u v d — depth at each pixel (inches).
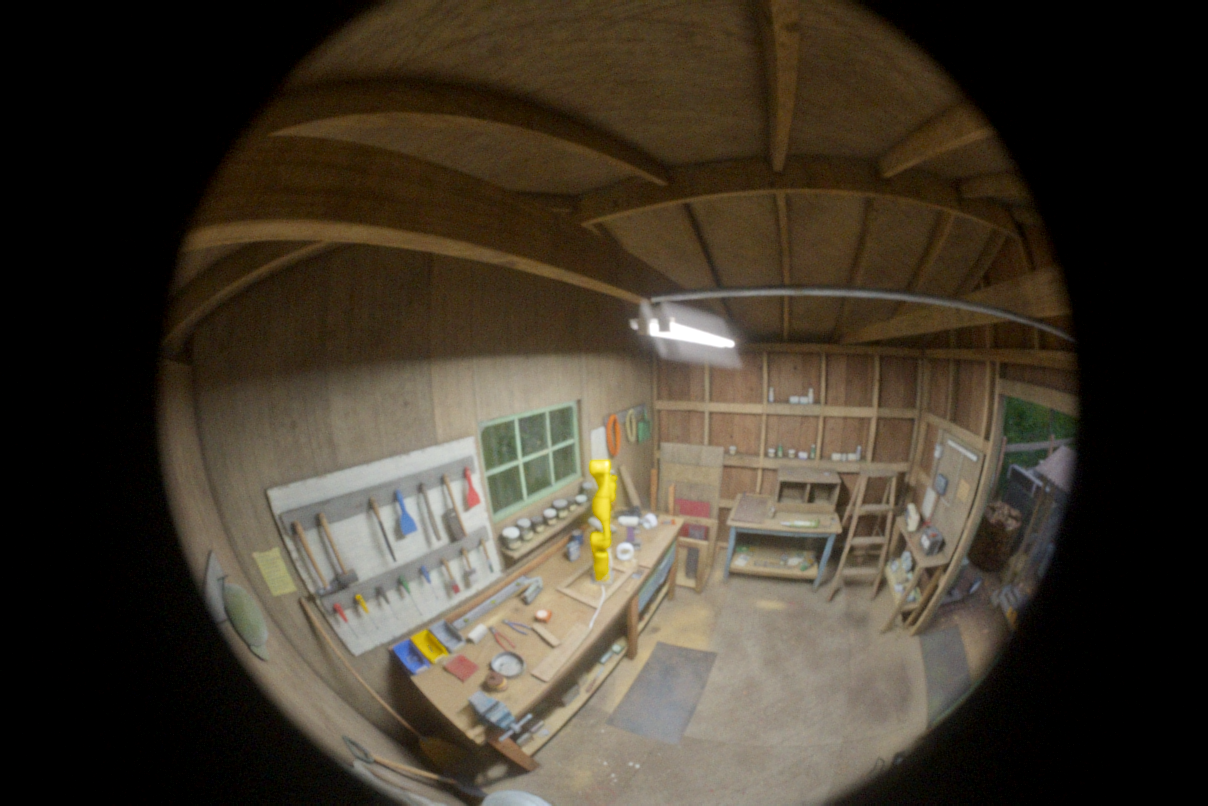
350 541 29.48
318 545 24.04
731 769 21.36
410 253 39.25
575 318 82.29
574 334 82.25
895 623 46.31
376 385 36.74
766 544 107.38
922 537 49.12
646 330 28.57
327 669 14.86
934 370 67.24
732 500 119.33
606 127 24.68
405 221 7.47
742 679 51.66
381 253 34.34
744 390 115.36
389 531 36.39
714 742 31.77
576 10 5.50
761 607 80.67
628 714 44.87
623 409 108.41
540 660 38.18
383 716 18.45
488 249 11.09
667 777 22.65
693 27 7.38
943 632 26.68
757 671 53.14
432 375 46.25
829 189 32.75
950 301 10.46
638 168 34.43
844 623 58.99
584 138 23.26
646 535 83.78
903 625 43.13
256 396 17.69
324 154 3.58
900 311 61.69
